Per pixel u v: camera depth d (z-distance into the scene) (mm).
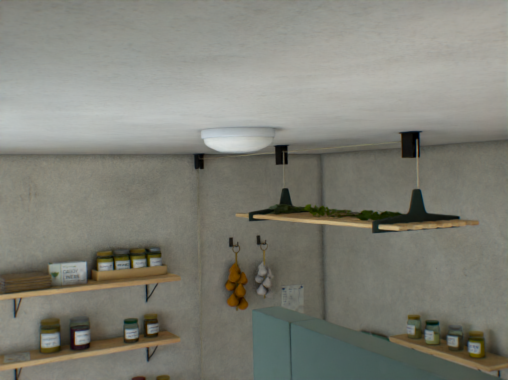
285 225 3757
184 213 3458
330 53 710
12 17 532
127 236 3311
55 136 1913
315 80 906
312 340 773
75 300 3190
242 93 1026
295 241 3790
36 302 3105
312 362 775
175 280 3210
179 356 3450
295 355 808
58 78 844
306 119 1521
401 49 700
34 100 1066
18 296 2865
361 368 693
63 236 3161
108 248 3265
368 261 3523
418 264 3196
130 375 3324
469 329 2936
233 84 926
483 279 2858
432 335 2967
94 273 3173
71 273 3038
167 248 3414
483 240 2851
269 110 1296
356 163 3586
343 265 3715
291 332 814
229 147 1740
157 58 717
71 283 3040
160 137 2050
